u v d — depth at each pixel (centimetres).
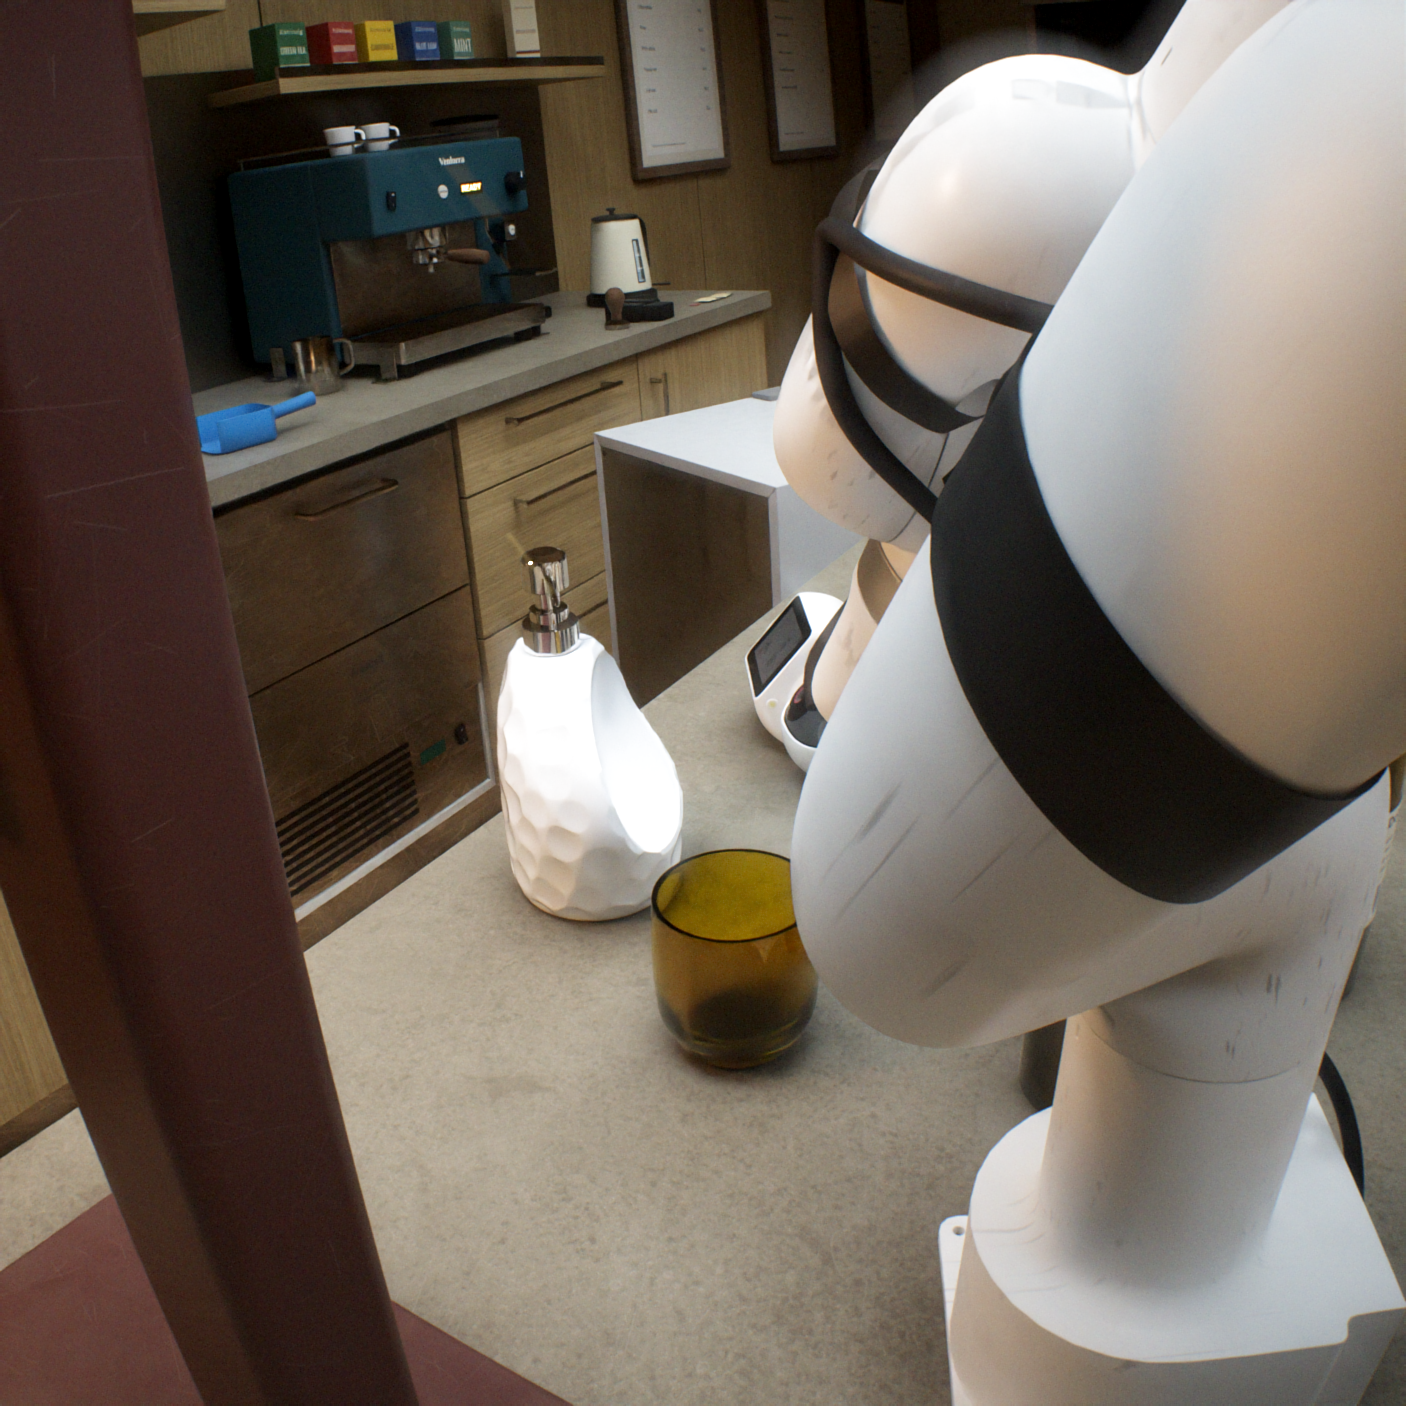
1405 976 52.0
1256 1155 29.4
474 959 66.9
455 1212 49.4
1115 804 15.5
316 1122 25.4
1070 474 14.9
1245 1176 29.6
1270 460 11.6
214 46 247.3
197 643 21.6
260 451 194.3
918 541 36.3
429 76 264.3
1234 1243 30.7
